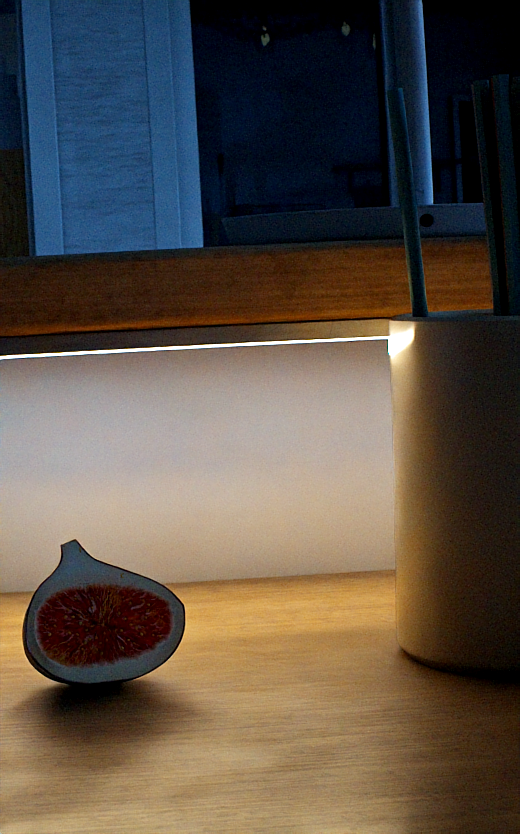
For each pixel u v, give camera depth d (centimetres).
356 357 68.0
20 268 60.7
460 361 48.8
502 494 48.7
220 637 58.2
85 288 60.8
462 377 48.9
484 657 49.7
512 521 48.7
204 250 60.7
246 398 68.3
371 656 53.8
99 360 68.2
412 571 51.8
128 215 349.1
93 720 48.2
